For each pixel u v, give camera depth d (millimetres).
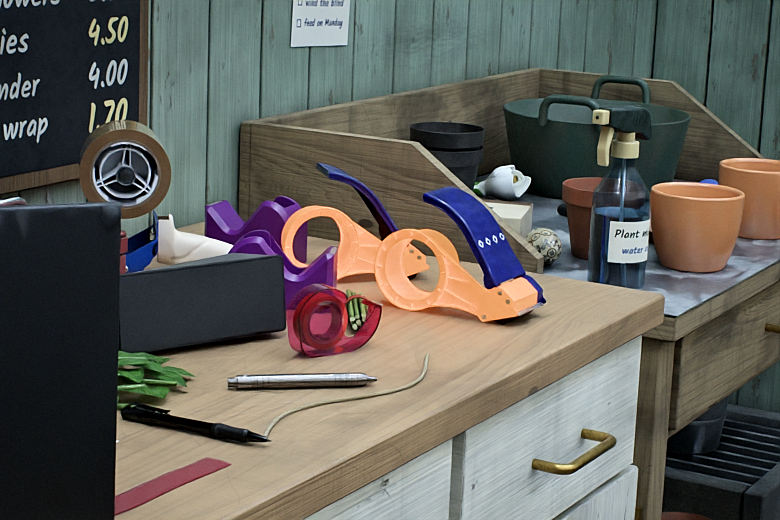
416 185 2215
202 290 1688
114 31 2059
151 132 1928
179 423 1456
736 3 3476
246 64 2333
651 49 3571
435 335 1785
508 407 1696
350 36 2551
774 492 3126
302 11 2428
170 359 1625
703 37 3521
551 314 1888
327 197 2283
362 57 2590
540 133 2732
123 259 1800
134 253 1908
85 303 1186
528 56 3079
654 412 2118
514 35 3019
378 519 1497
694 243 2273
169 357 1669
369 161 2243
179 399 1543
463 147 2569
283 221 2033
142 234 1980
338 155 2264
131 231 2170
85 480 1213
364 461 1440
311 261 2088
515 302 1822
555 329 1828
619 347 1927
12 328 1165
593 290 2003
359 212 2263
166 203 2224
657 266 2321
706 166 2953
